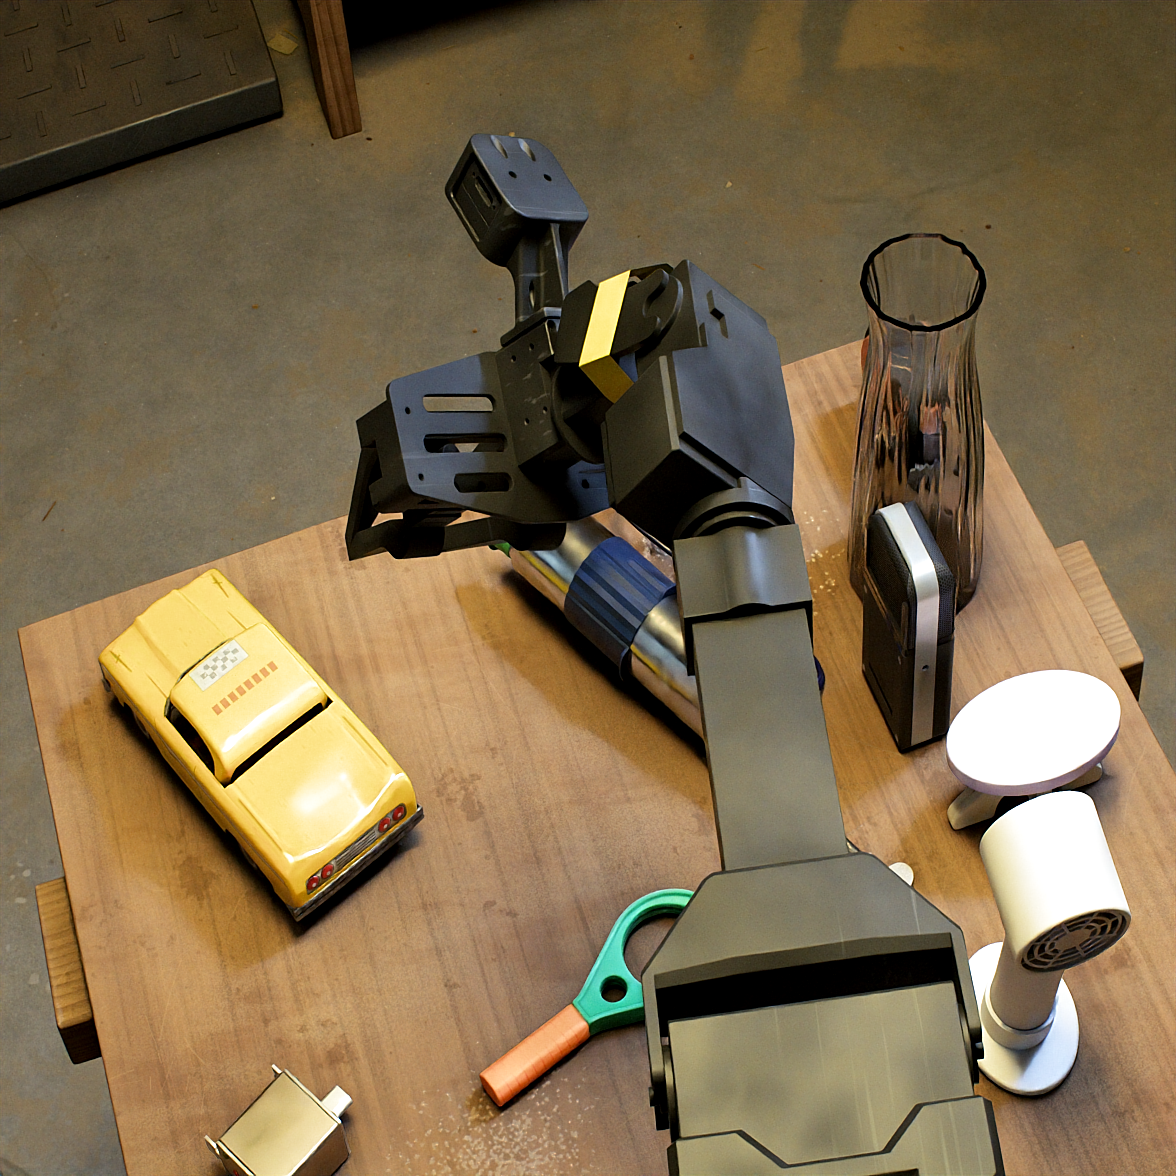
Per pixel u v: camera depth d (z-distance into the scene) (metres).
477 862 1.310
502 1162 1.201
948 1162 0.670
